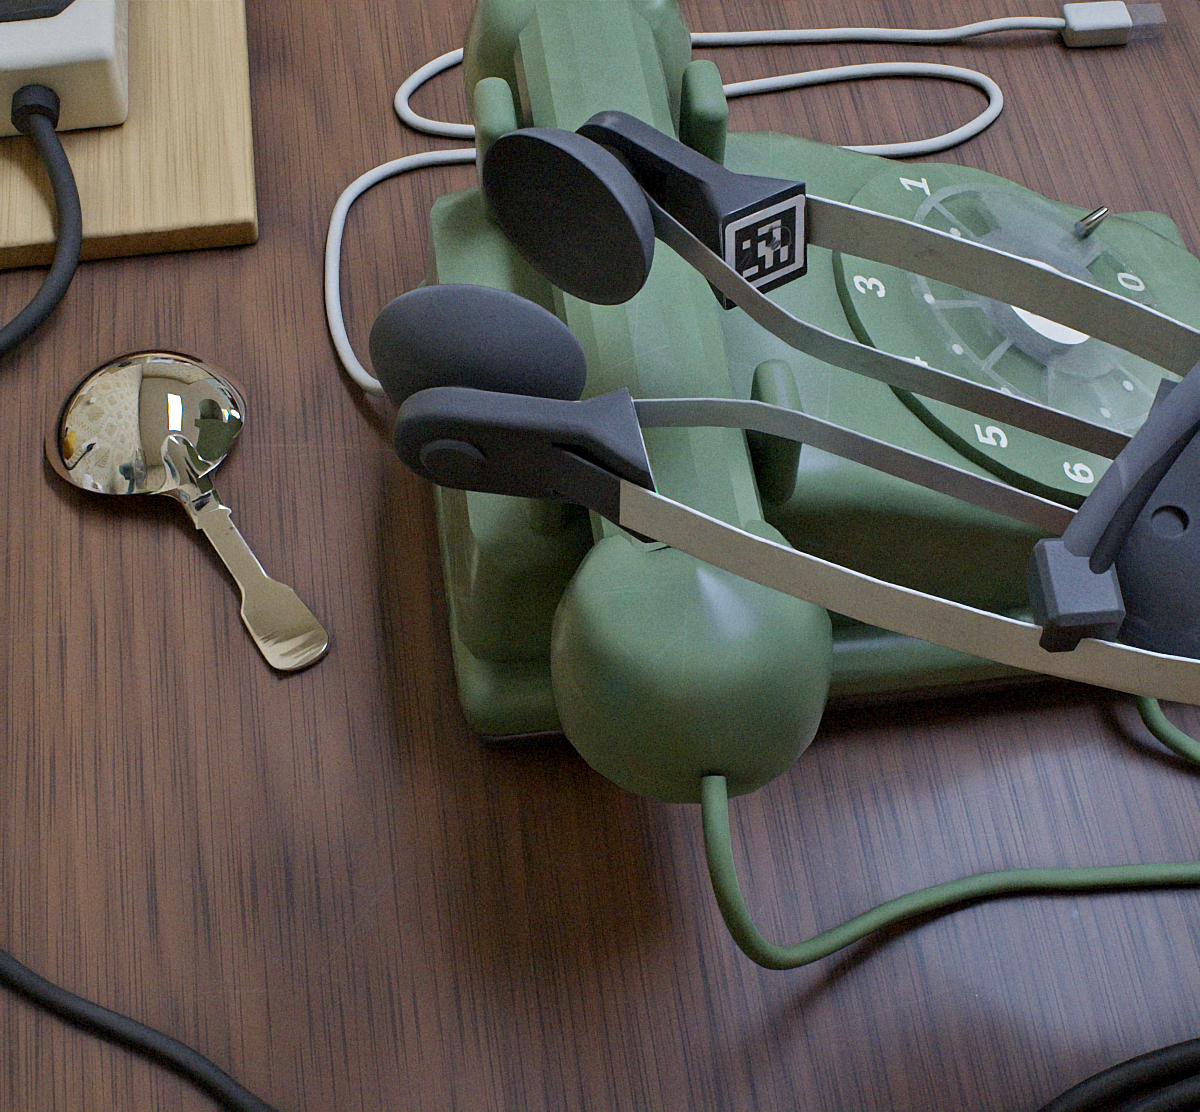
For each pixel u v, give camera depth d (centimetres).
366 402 57.8
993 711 52.7
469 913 49.5
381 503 56.0
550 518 45.1
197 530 54.8
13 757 51.6
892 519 46.7
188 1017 47.9
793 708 42.1
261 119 63.8
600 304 41.9
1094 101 64.8
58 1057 47.3
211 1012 48.0
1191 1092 46.5
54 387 58.0
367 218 61.6
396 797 51.2
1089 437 38.1
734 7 66.8
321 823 50.7
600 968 48.8
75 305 59.6
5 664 53.1
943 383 38.6
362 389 58.1
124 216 59.9
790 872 50.2
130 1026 47.2
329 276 59.8
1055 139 63.8
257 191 62.1
